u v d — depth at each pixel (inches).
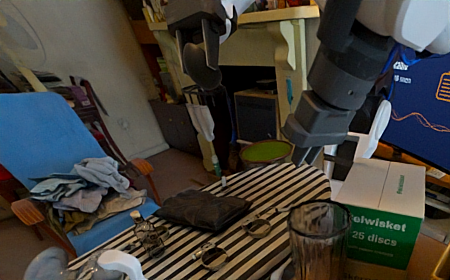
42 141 57.60
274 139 63.82
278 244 19.69
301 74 48.29
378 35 10.34
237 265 18.52
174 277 18.14
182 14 15.53
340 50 10.39
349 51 10.55
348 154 32.85
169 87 96.47
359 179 15.53
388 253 15.24
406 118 43.53
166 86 99.71
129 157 113.13
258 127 65.23
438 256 21.01
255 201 24.16
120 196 57.72
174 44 67.70
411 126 43.39
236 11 24.36
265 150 58.27
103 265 12.43
